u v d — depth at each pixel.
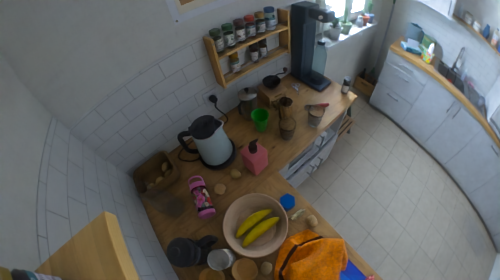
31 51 0.243
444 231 0.891
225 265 0.491
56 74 0.355
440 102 1.000
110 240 0.141
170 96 0.716
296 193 0.690
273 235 0.609
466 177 0.881
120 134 0.661
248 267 0.554
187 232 0.668
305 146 0.814
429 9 0.814
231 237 0.607
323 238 0.560
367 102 1.980
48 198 0.250
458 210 0.913
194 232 0.665
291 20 0.790
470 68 0.692
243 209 0.680
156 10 0.461
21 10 0.133
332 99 0.933
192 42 0.618
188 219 0.700
